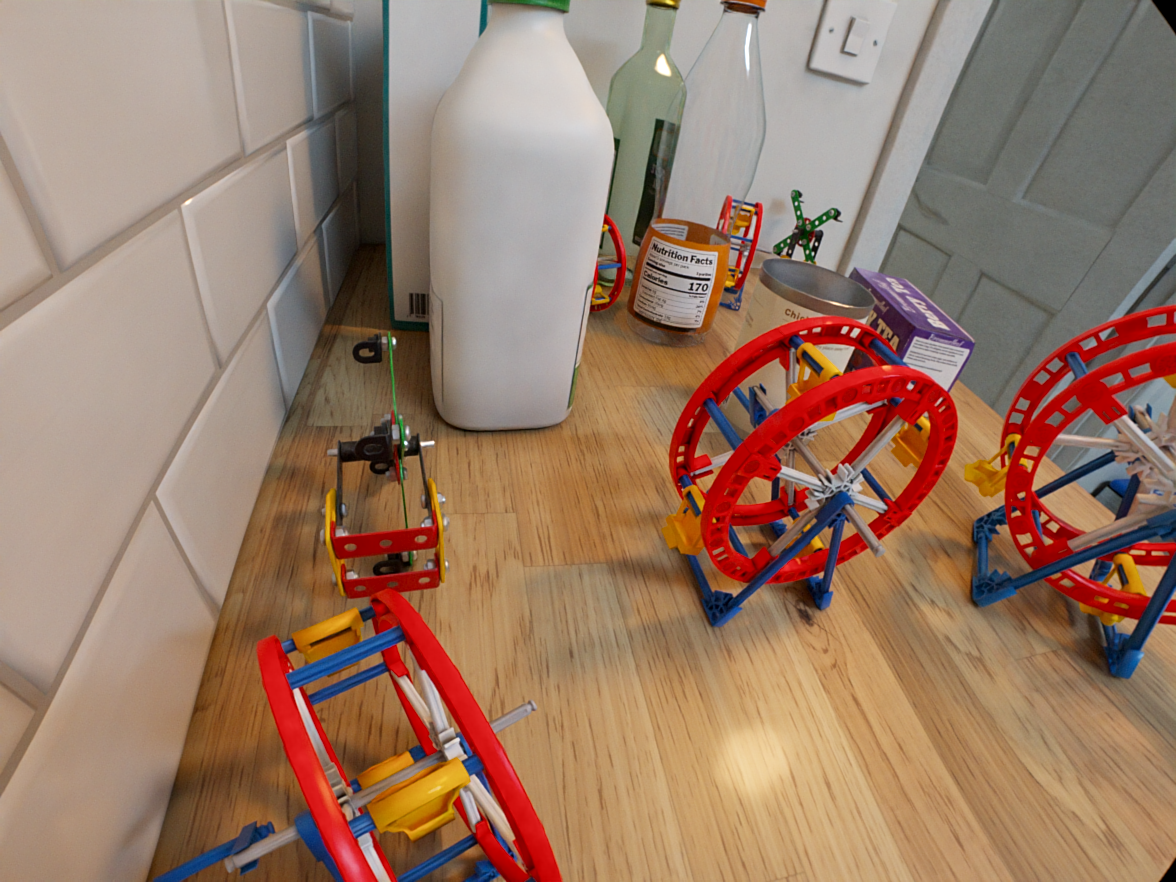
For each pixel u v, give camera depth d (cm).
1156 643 24.6
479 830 13.9
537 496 29.4
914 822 17.1
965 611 25.6
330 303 43.7
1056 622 25.3
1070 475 26.0
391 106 31.4
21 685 9.8
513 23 22.1
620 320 48.1
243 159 22.6
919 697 21.4
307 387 35.0
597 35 47.0
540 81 22.3
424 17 28.0
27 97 9.6
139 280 14.7
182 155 16.6
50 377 10.9
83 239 11.8
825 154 57.3
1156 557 24.1
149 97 14.1
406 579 20.5
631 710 20.4
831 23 47.0
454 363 29.8
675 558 27.0
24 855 9.2
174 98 15.5
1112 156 94.4
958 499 33.3
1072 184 102.5
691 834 16.7
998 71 117.2
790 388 19.7
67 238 11.2
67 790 10.6
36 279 10.3
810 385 19.6
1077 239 102.1
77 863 10.6
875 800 17.8
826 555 23.6
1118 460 23.2
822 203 61.4
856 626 24.4
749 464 17.8
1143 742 20.0
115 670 13.0
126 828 12.5
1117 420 19.2
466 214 24.3
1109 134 94.6
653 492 30.7
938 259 143.7
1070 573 23.0
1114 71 92.9
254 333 25.8
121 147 13.0
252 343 25.6
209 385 20.9
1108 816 17.4
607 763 18.6
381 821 8.0
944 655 23.3
